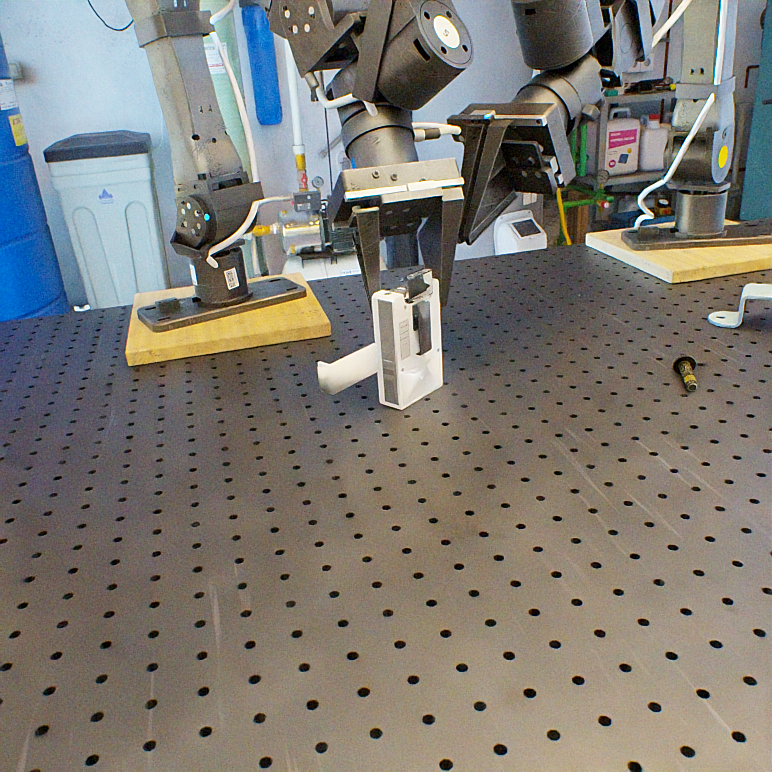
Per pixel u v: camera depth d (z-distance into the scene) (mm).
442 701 361
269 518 511
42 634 422
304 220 2880
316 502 525
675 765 321
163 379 743
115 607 438
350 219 617
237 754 341
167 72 761
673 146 946
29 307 2760
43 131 3410
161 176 3603
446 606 420
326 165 3765
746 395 629
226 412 666
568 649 385
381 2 564
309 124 3669
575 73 678
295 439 611
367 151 612
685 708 348
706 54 877
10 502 552
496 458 563
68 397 719
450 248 630
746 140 4259
